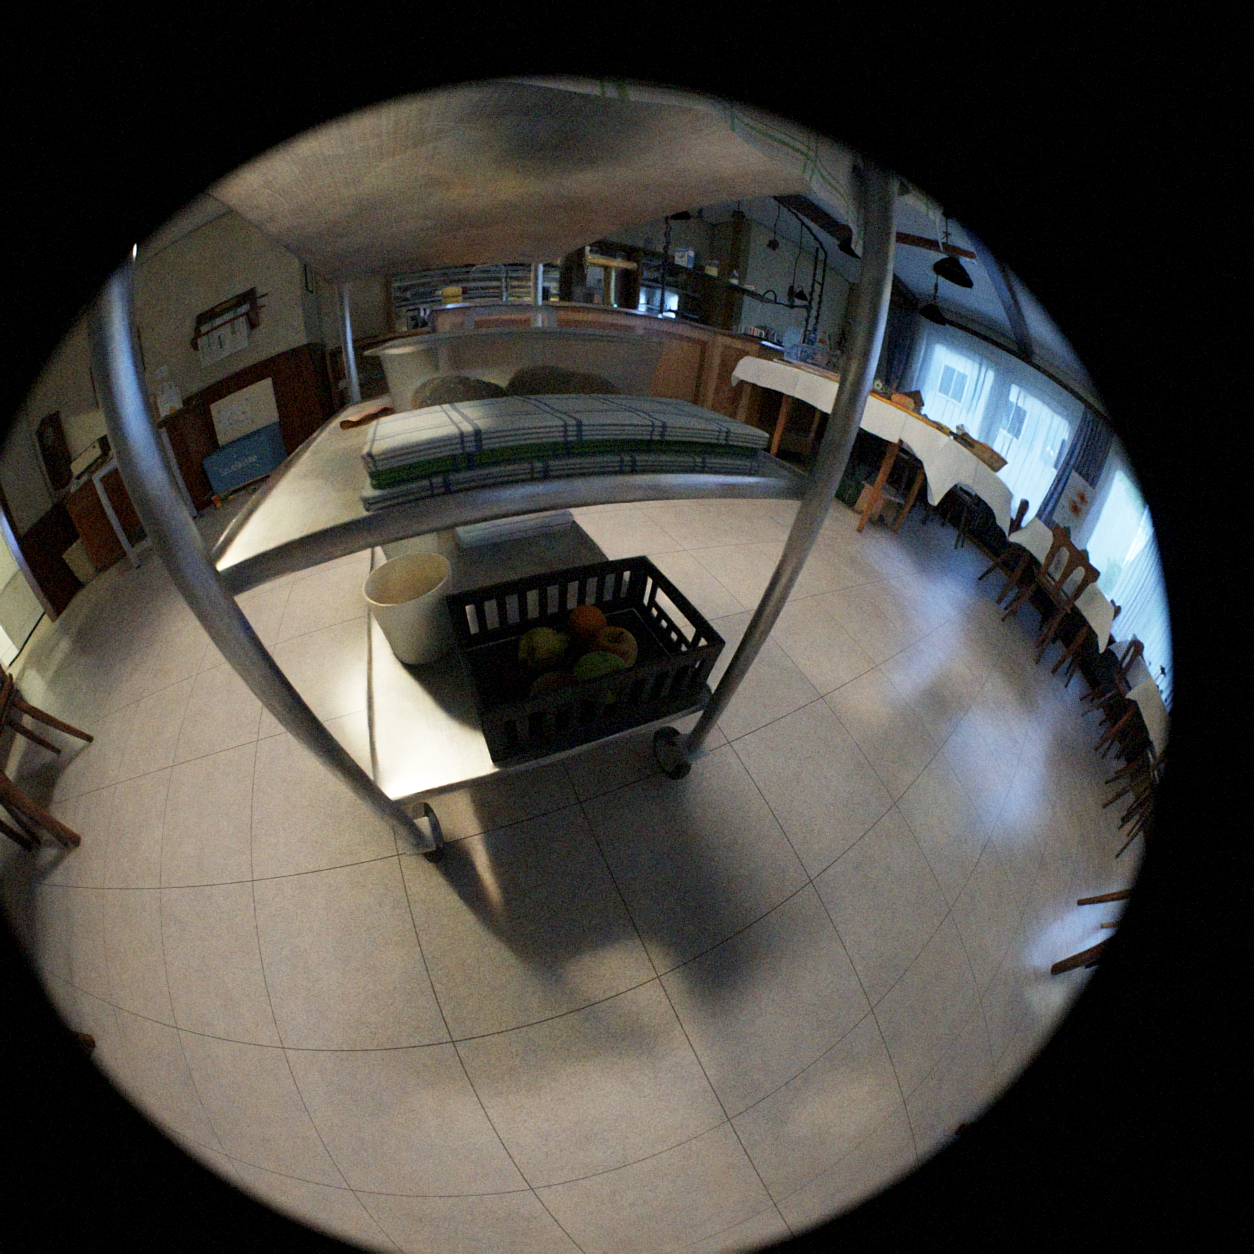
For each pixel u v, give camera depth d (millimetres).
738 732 718
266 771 613
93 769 495
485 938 468
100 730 586
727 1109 254
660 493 213
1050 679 902
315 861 514
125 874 363
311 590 1003
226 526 1471
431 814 536
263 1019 297
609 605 585
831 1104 202
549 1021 386
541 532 772
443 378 350
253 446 1726
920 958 352
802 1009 358
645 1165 192
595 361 1587
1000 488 711
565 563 705
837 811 593
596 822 600
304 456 310
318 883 490
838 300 2046
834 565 1218
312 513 192
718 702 449
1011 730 690
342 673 790
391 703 484
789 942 443
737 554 1179
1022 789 535
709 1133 225
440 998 397
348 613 927
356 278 346
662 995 410
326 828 557
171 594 1062
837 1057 273
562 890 525
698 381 1817
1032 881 333
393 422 202
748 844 567
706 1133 226
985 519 1933
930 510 1887
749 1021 362
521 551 730
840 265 1466
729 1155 180
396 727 460
